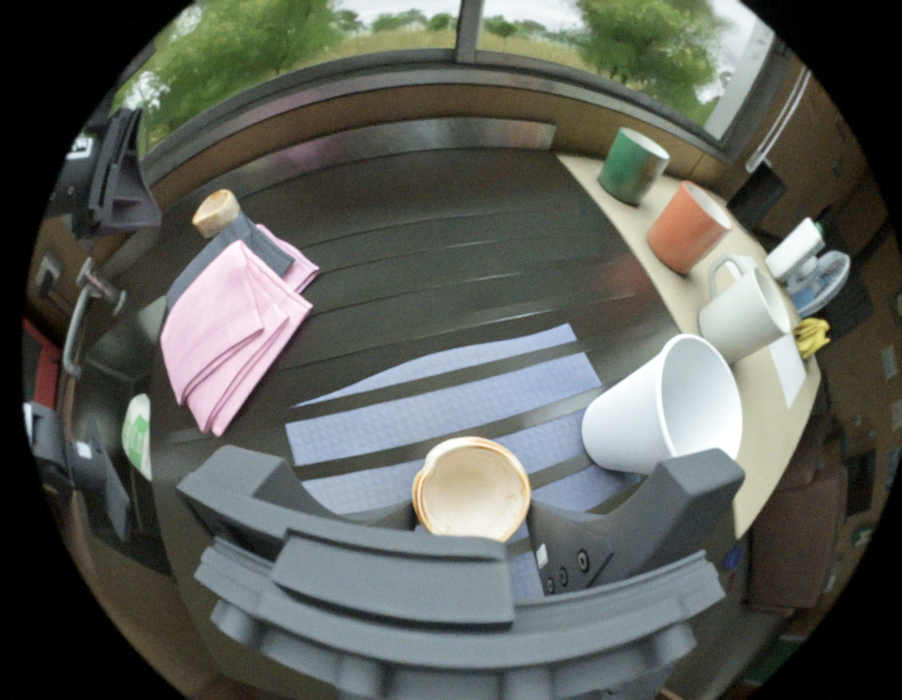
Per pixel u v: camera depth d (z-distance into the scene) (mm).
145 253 209
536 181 300
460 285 222
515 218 263
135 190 67
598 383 199
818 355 1139
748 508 159
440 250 235
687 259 241
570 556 68
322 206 251
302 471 153
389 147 288
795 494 526
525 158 325
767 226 677
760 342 164
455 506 150
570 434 182
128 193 60
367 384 181
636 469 128
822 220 533
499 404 186
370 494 154
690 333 233
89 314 150
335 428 168
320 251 225
